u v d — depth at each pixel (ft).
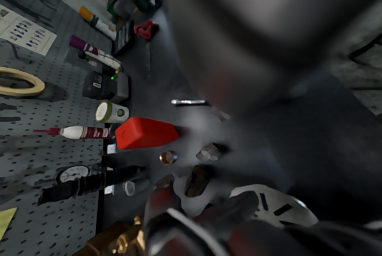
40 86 1.093
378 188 0.381
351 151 0.429
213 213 0.343
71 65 1.564
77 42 1.512
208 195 0.678
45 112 1.171
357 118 0.439
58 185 0.575
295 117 0.541
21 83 1.112
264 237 0.193
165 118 1.043
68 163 1.162
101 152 1.262
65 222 1.001
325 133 0.476
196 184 0.592
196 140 0.810
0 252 0.741
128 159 1.217
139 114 1.301
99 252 0.739
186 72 0.250
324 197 0.439
